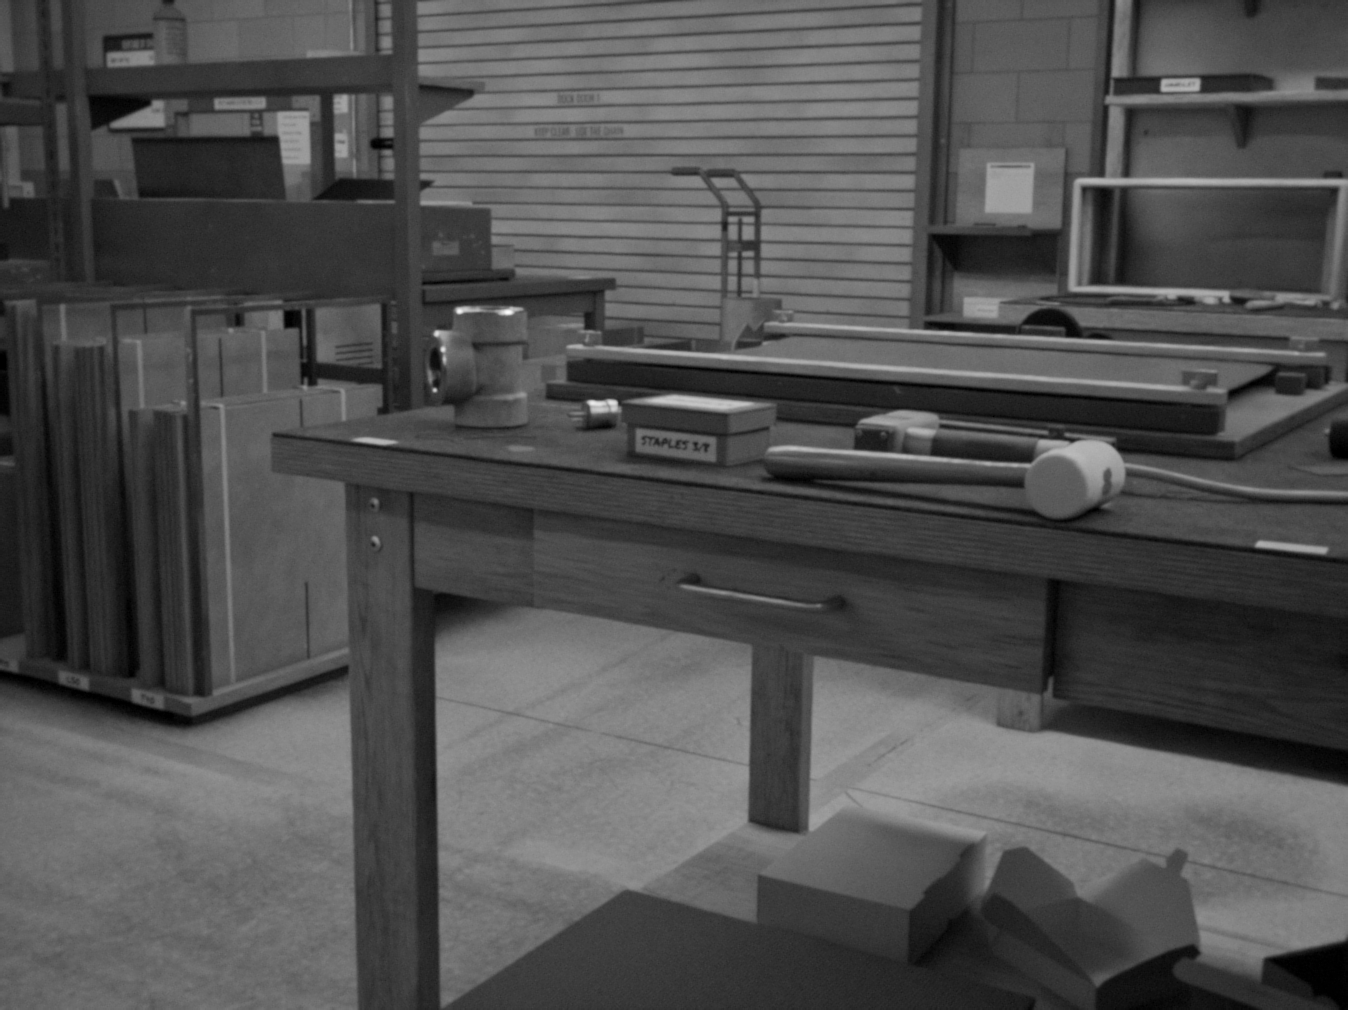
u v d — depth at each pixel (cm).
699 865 232.7
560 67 774.6
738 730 342.3
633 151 760.0
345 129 860.6
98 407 343.2
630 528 146.2
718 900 221.1
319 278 400.0
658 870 270.3
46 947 240.0
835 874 210.4
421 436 161.5
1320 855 280.1
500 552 156.9
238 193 457.8
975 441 139.6
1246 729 121.4
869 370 172.4
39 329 351.9
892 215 696.1
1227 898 262.2
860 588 134.7
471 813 294.3
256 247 409.8
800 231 720.4
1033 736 340.9
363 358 699.5
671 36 741.1
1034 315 224.1
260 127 892.4
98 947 240.2
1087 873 271.3
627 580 147.2
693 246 750.6
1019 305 327.4
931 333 219.8
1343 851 281.9
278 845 278.8
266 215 406.3
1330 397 189.9
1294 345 196.3
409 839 168.6
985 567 124.7
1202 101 347.4
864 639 135.3
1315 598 112.1
